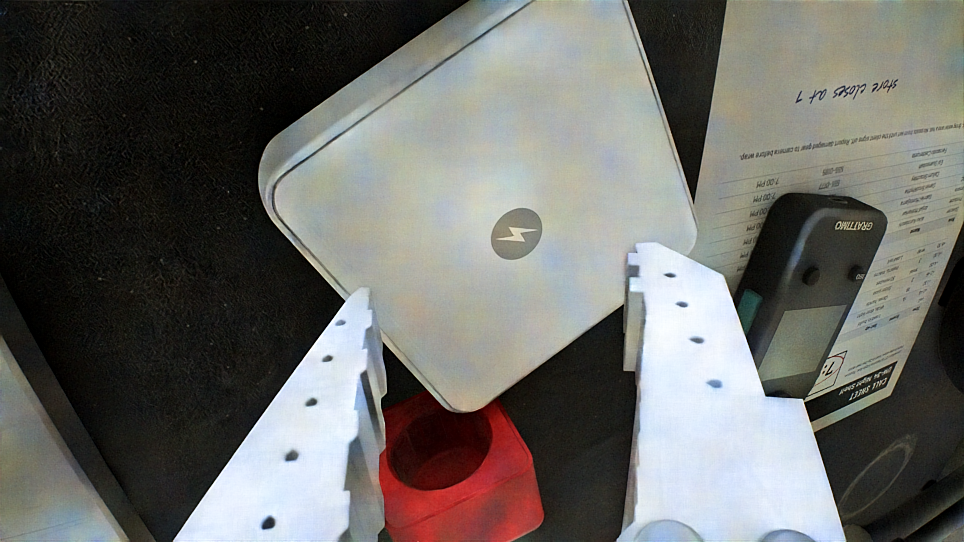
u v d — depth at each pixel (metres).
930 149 0.251
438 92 0.121
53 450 0.139
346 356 0.088
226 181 0.142
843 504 0.422
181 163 0.136
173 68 0.126
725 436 0.054
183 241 0.145
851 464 0.388
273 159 0.122
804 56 0.194
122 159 0.130
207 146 0.137
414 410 0.192
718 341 0.082
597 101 0.136
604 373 0.231
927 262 0.298
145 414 0.163
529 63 0.125
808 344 0.241
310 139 0.120
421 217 0.133
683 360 0.078
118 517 0.160
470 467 0.198
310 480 0.066
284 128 0.142
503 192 0.138
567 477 0.255
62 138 0.123
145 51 0.122
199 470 0.179
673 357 0.079
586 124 0.138
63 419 0.143
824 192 0.233
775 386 0.247
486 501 0.163
